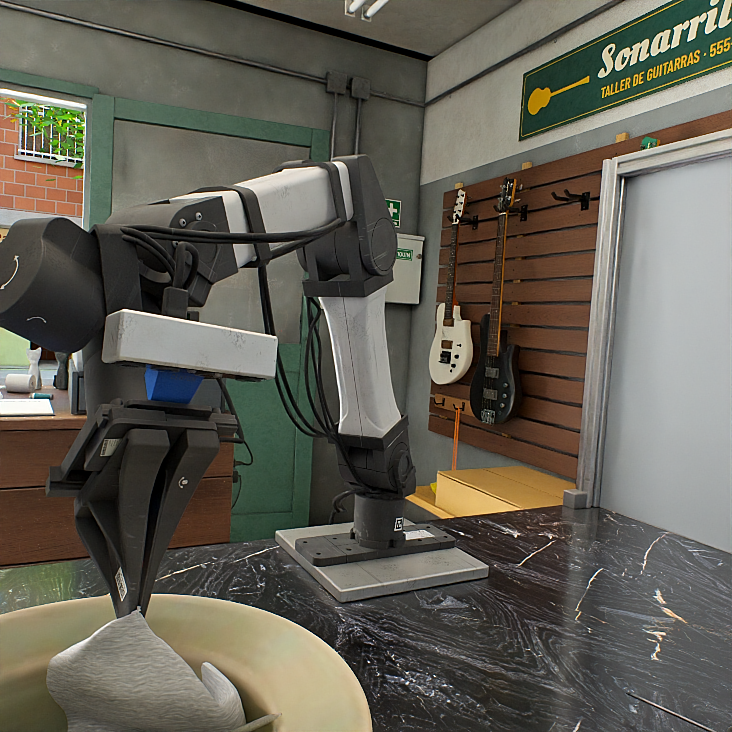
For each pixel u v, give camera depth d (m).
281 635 0.387
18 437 1.270
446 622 0.631
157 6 2.959
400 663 0.550
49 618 0.392
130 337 0.308
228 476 1.478
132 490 0.345
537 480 2.467
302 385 3.166
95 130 2.778
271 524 3.177
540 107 2.737
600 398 1.073
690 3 2.094
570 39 2.600
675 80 2.138
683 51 2.113
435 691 0.510
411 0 2.940
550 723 0.477
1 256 0.364
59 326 0.363
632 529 0.977
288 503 3.210
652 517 1.003
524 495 2.227
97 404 0.376
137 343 0.310
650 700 0.516
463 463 3.210
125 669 0.342
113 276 0.382
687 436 0.953
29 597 0.632
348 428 0.729
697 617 0.677
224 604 0.419
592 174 2.478
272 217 0.519
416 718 0.474
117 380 0.380
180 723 0.342
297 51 3.272
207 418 0.374
